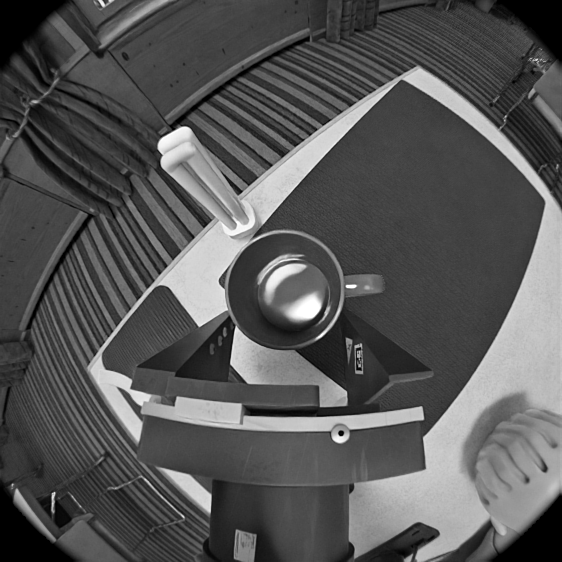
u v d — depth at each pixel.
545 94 0.403
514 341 0.216
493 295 0.225
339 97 1.085
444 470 0.208
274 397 0.071
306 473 0.058
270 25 0.902
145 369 0.081
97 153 0.903
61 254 1.117
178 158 0.114
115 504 0.972
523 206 0.228
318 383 0.245
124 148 0.959
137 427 0.263
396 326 0.239
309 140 0.277
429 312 0.235
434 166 0.251
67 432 1.074
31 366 1.175
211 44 0.833
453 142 0.251
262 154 1.090
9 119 0.357
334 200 0.261
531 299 0.218
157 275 1.085
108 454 1.002
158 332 0.268
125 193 1.097
